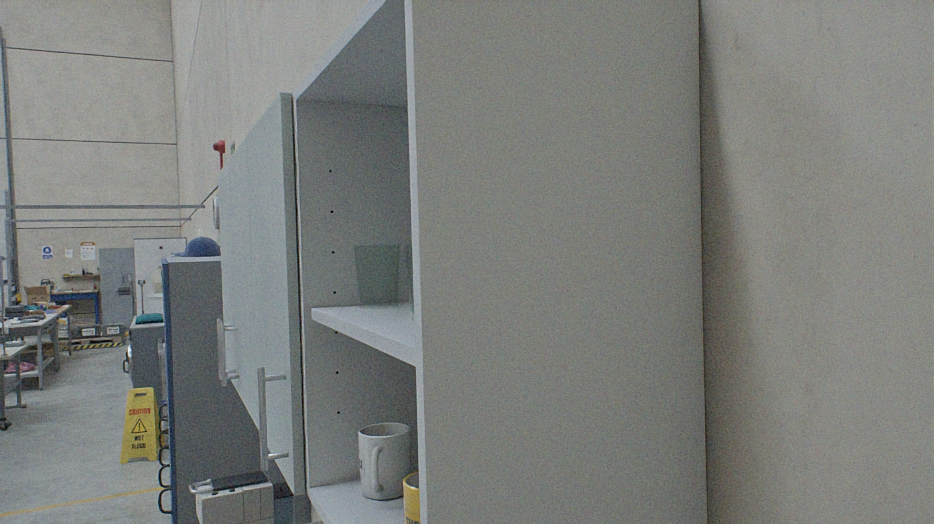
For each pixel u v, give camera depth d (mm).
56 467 5960
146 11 16536
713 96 689
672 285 693
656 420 688
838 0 562
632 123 669
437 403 590
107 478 5624
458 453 599
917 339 514
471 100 599
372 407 1118
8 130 15449
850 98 555
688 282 701
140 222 16551
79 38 15982
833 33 567
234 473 2609
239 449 2614
